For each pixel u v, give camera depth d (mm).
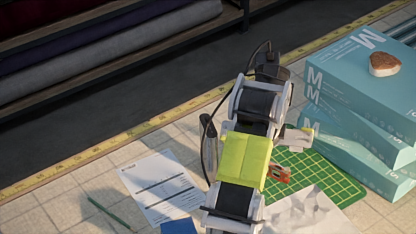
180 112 1510
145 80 3062
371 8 3527
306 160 1374
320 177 1335
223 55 3212
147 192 1313
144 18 2983
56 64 2746
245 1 3214
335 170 1350
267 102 812
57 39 2767
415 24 1781
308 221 1243
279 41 3299
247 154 809
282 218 1250
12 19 2454
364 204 1281
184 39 3097
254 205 785
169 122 1484
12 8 2458
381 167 1272
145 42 2968
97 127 2804
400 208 1271
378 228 1233
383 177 1256
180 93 2981
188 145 1421
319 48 1705
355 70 1227
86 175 1354
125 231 1236
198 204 1286
